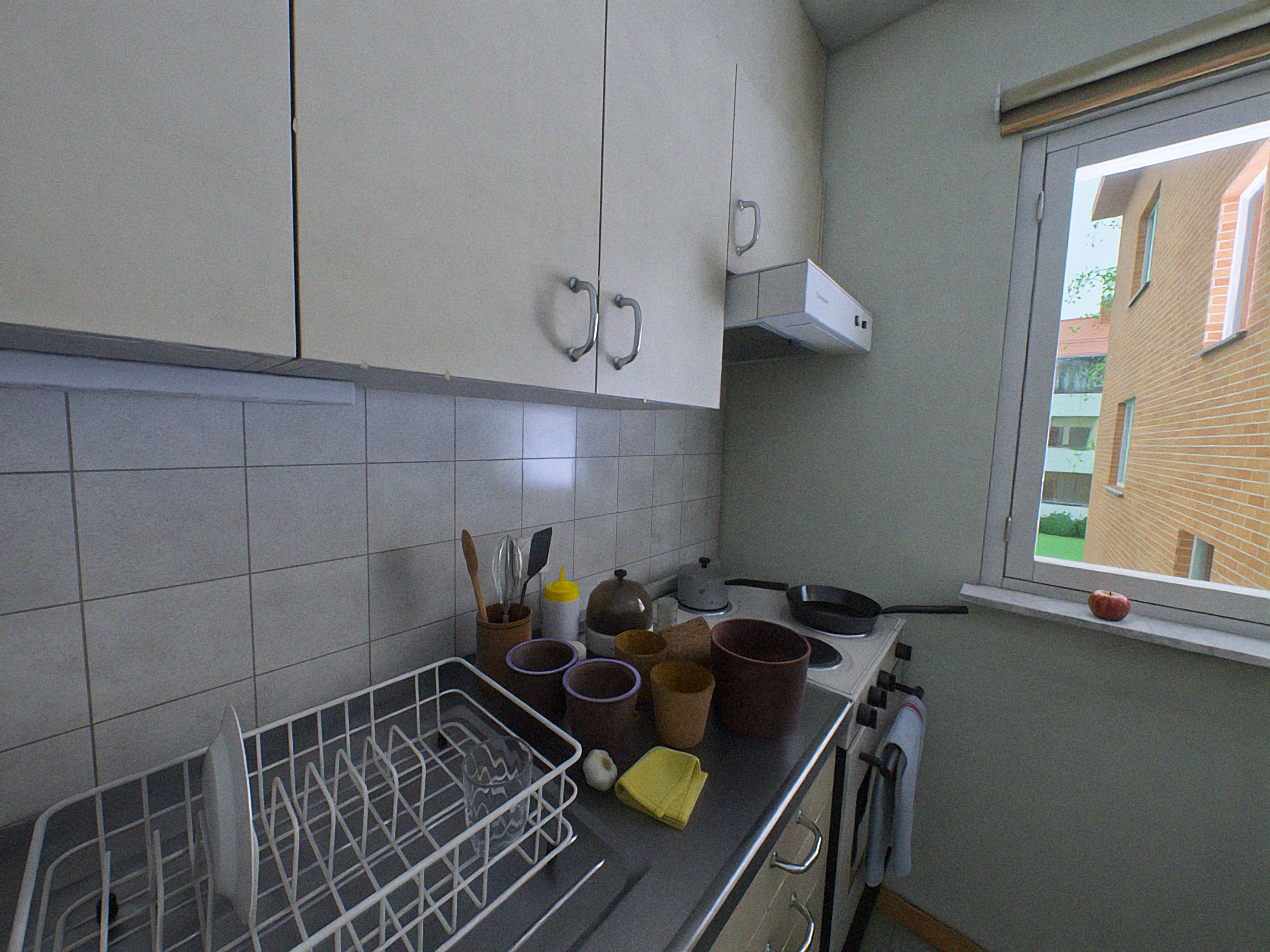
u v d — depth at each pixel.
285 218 0.378
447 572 0.832
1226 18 0.790
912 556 1.204
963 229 1.102
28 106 0.276
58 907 0.423
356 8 0.403
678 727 0.660
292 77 0.379
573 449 1.042
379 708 0.738
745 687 0.693
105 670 0.518
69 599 0.494
